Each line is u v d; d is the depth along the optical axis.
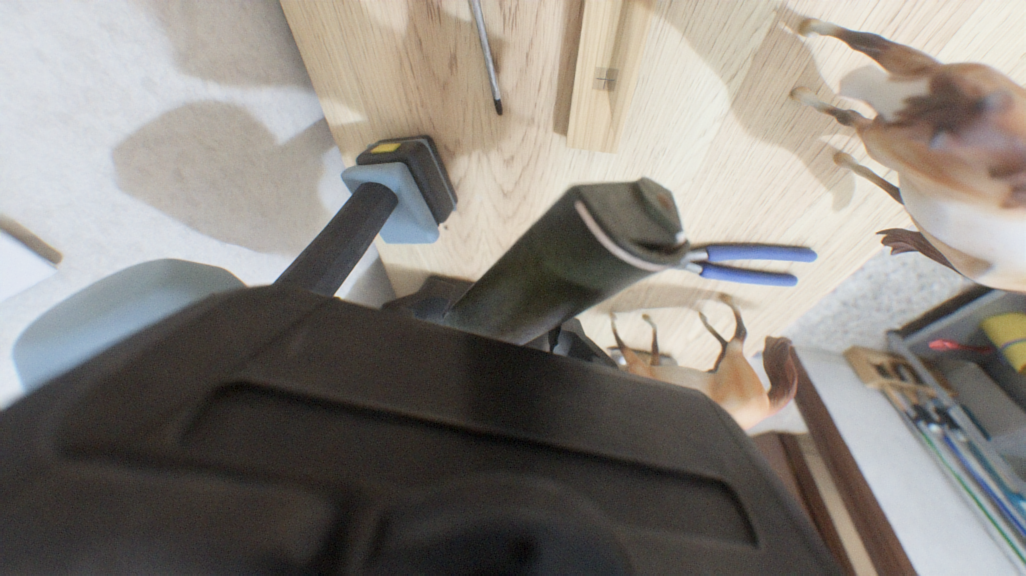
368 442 0.066
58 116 0.146
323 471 0.058
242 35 0.219
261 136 0.243
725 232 0.290
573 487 0.071
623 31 0.183
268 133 0.249
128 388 0.056
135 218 0.178
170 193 0.192
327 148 0.312
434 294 0.140
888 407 1.580
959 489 1.322
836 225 0.264
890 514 1.238
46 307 0.151
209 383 0.064
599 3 0.177
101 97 0.158
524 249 0.105
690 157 0.248
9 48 0.130
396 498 0.056
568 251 0.090
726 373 0.281
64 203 0.151
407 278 0.439
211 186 0.214
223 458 0.055
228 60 0.212
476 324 0.137
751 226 0.280
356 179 0.237
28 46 0.135
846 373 1.712
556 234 0.092
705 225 0.288
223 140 0.217
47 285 0.150
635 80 0.200
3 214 0.135
